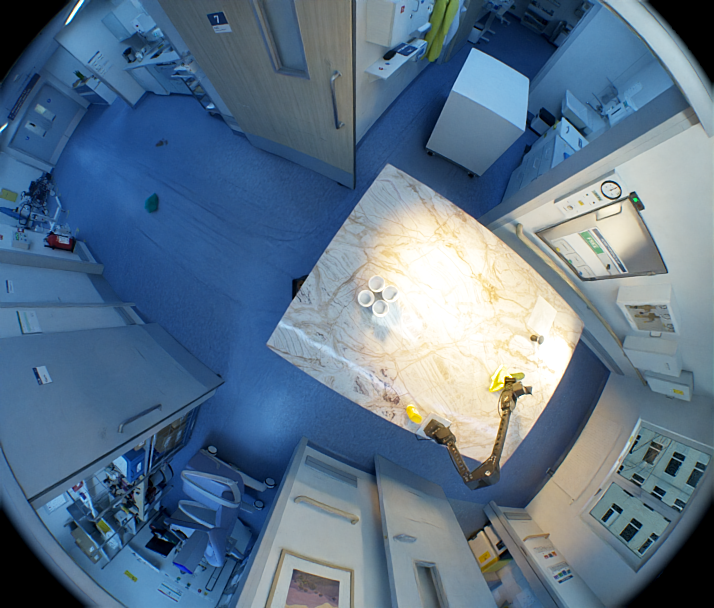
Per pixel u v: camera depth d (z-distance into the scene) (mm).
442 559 860
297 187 2084
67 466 279
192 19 433
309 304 1216
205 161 2095
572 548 732
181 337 2049
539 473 2005
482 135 1449
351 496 1494
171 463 2007
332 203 2080
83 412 599
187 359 1904
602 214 653
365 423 2033
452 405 1203
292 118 1322
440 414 1202
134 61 1245
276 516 978
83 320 1160
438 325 1214
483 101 1161
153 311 2055
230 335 2051
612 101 849
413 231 1225
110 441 630
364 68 1126
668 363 640
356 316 1215
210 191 2085
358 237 1224
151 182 2093
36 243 939
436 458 2022
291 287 2062
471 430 1199
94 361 947
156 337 1813
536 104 1832
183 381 1592
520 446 2020
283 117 1346
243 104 1317
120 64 1134
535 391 1203
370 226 1226
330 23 492
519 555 989
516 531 1357
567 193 756
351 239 1224
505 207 1285
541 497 1786
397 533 1032
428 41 1362
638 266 639
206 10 388
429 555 882
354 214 1227
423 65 1931
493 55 2157
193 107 2120
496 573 1235
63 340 776
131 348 1401
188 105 2123
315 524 1057
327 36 567
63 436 372
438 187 2085
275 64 816
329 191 2083
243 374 2043
